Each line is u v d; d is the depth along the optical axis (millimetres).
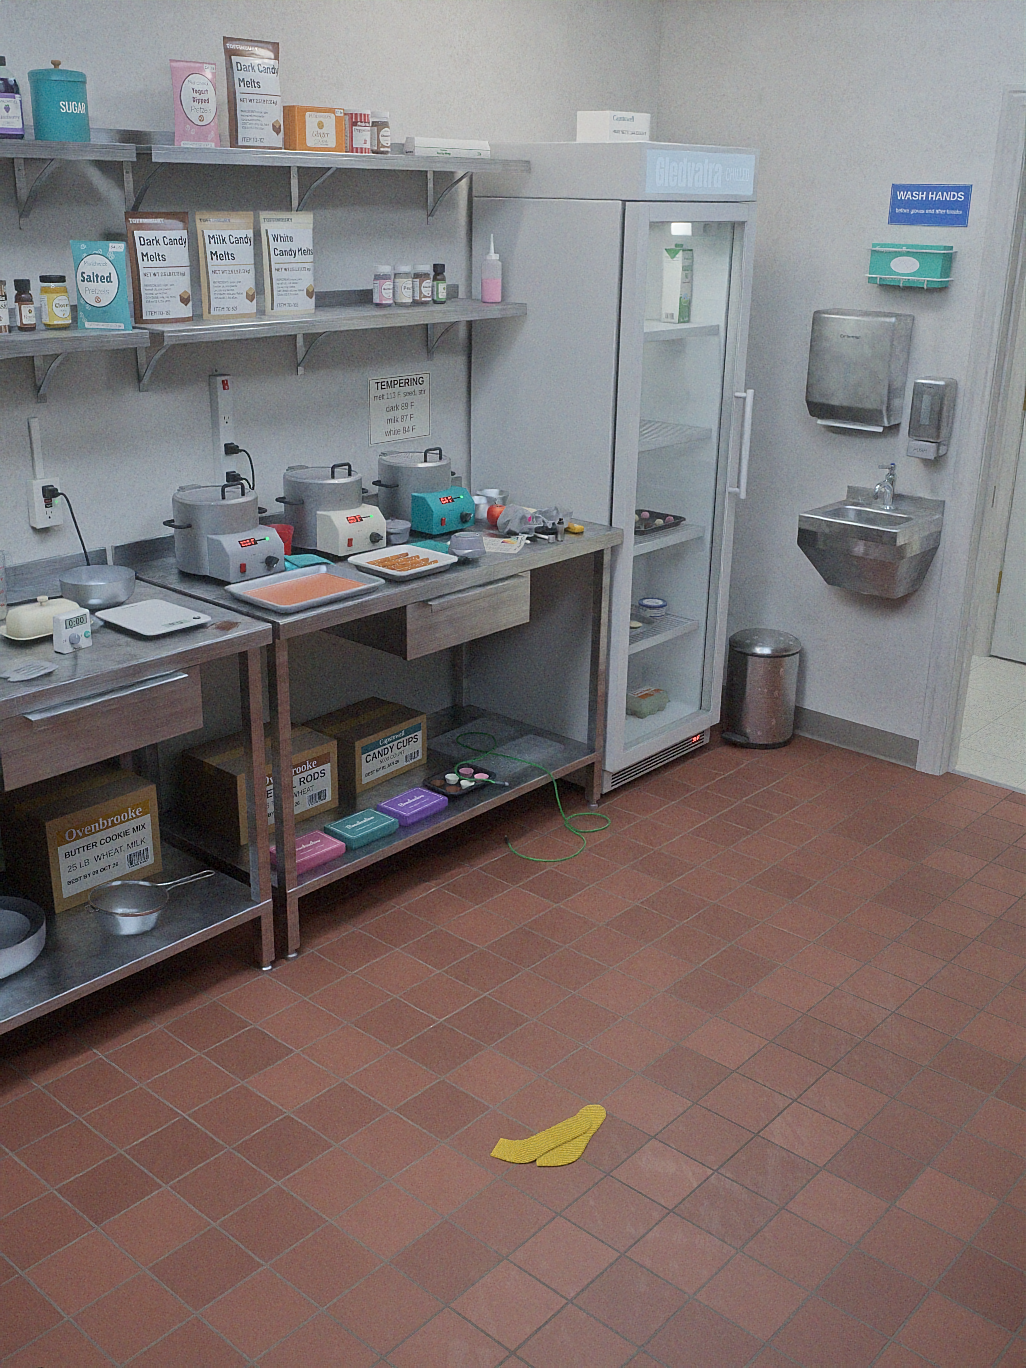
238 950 3447
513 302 4007
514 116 4158
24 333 2961
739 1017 3205
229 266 3318
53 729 2693
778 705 4703
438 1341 2289
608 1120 2841
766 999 3278
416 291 3840
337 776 3763
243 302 3371
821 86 4258
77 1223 2534
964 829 4179
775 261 4509
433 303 3922
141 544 3500
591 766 4217
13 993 2891
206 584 3337
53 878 3176
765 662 4642
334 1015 3184
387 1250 2483
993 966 3437
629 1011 3220
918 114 4080
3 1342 2272
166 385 3461
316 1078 2958
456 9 3884
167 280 3198
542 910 3665
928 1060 3058
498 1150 2740
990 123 3949
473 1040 3100
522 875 3850
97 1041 3072
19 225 3073
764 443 4706
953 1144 2788
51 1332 2293
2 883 3343
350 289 3837
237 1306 2353
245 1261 2452
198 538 3337
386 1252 2478
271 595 3236
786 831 4145
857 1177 2689
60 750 2716
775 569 4801
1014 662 5693
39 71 2853
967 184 4031
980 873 3909
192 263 3433
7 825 3258
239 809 3520
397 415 4084
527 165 3849
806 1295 2399
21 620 2879
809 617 4757
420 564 3486
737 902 3725
